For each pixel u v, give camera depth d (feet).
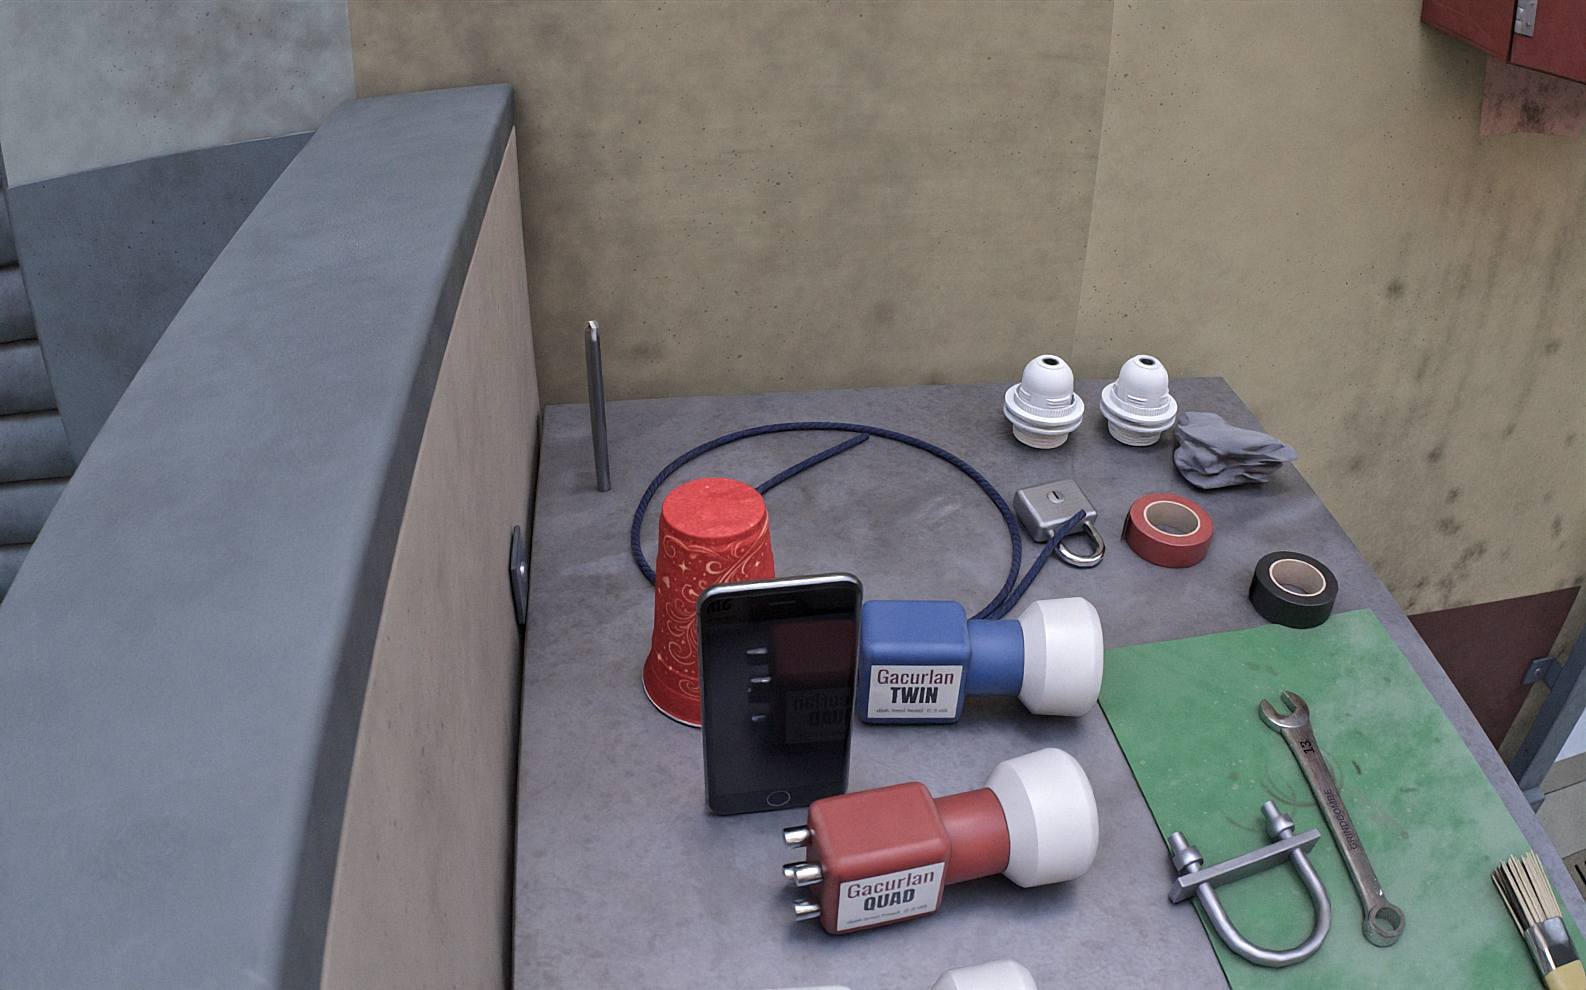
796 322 2.751
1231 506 2.422
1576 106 2.571
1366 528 3.407
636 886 1.613
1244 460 2.422
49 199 2.240
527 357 2.538
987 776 1.799
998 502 2.398
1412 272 2.861
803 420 2.676
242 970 0.621
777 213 2.582
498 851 1.609
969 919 1.569
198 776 0.753
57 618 0.884
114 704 0.805
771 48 2.352
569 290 2.626
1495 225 2.794
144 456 1.104
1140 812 1.727
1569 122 2.601
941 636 1.812
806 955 1.520
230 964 0.624
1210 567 2.244
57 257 2.329
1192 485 2.486
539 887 1.602
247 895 0.671
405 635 1.149
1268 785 1.752
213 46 2.139
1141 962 1.492
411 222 1.627
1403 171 2.671
